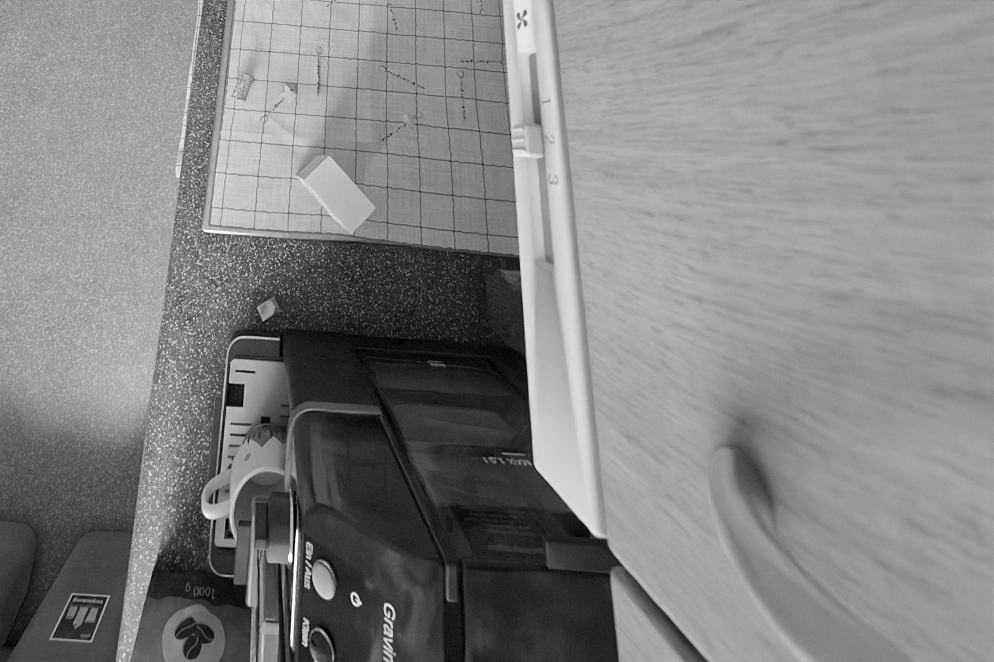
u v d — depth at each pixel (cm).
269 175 65.4
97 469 131.7
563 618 25.6
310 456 34.9
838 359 9.6
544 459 18.5
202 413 57.5
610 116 16.5
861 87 9.6
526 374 51.7
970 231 8.0
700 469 12.3
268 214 64.0
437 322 61.5
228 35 71.1
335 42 71.5
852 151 9.7
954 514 7.9
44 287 144.1
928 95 8.7
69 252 147.2
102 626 100.1
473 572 26.0
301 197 64.8
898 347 8.8
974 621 7.6
